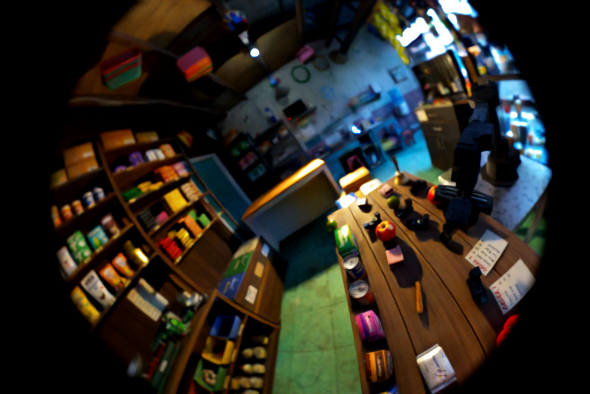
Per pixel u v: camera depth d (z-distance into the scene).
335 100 2.586
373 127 2.295
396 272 0.337
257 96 2.597
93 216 0.324
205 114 2.614
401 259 0.336
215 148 2.464
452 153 1.001
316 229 2.204
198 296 0.758
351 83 2.411
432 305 0.188
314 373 0.509
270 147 2.642
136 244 0.663
